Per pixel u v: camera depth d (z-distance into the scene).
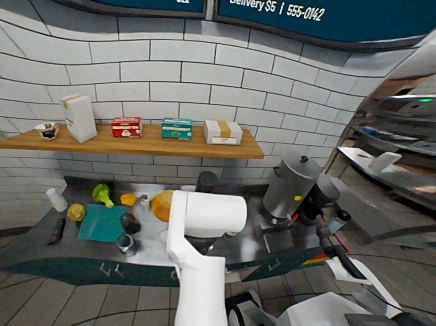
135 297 1.182
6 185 1.079
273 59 0.714
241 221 0.250
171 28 0.611
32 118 0.776
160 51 0.670
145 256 0.786
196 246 0.280
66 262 0.779
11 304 1.156
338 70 0.742
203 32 0.633
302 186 0.736
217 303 0.167
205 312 0.156
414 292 1.504
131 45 0.635
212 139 0.750
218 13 0.528
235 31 0.634
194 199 0.254
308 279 1.401
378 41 0.620
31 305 1.139
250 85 0.797
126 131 0.726
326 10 0.538
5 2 0.542
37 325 1.076
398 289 1.486
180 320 0.157
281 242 0.908
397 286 1.502
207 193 0.298
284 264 1.066
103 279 1.049
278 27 0.562
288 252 0.849
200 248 0.288
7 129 0.808
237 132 0.743
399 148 2.531
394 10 0.574
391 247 1.806
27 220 1.392
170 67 0.721
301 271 1.464
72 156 0.960
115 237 0.843
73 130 0.655
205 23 0.608
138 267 0.822
